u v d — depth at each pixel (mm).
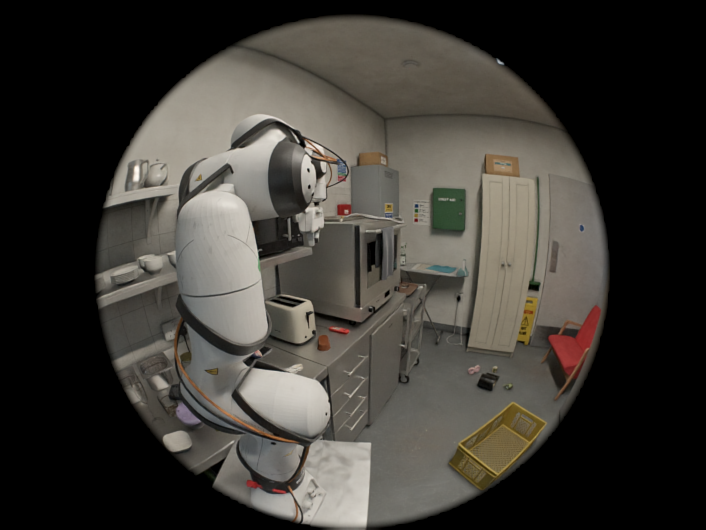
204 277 234
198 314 242
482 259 2303
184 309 243
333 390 1129
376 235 1326
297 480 359
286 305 1262
